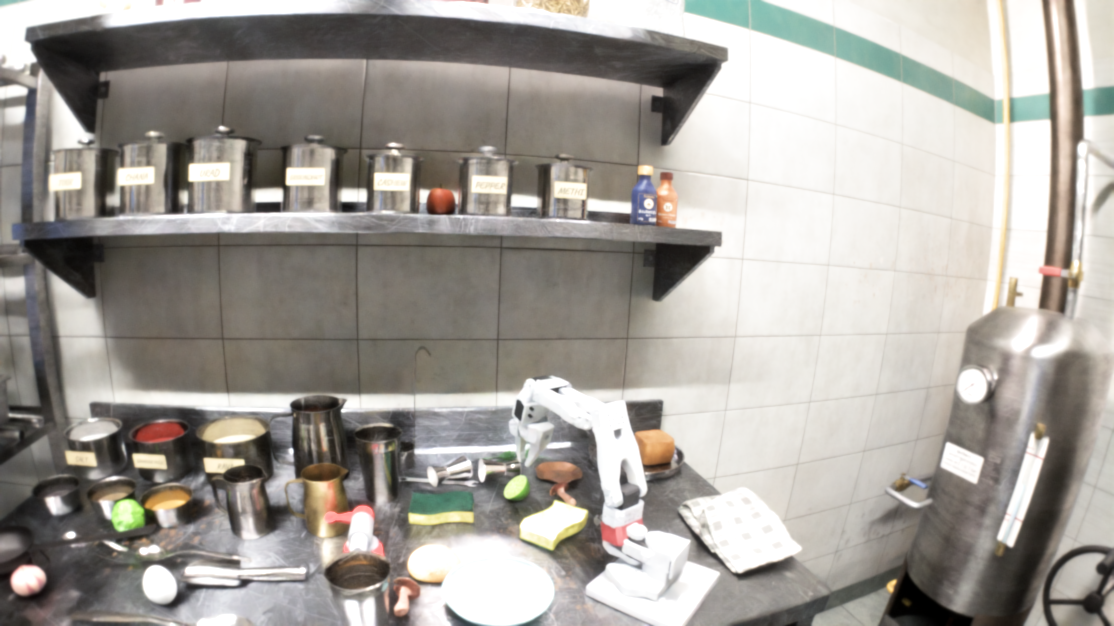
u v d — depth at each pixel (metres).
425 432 1.088
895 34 1.239
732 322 1.252
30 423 0.769
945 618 1.430
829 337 1.345
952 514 1.139
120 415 0.910
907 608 1.501
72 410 0.897
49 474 0.898
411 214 0.785
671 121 1.064
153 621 0.476
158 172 0.713
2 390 0.715
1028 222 1.332
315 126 0.944
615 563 0.703
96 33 0.601
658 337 1.208
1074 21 0.880
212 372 0.976
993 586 1.003
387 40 0.832
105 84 0.796
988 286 1.513
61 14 0.733
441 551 0.686
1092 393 0.865
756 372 1.299
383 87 0.963
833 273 1.310
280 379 1.017
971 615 1.038
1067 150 0.971
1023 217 1.350
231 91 0.885
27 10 0.701
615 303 1.167
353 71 0.941
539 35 0.814
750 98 1.158
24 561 0.471
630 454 0.695
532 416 0.833
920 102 1.302
